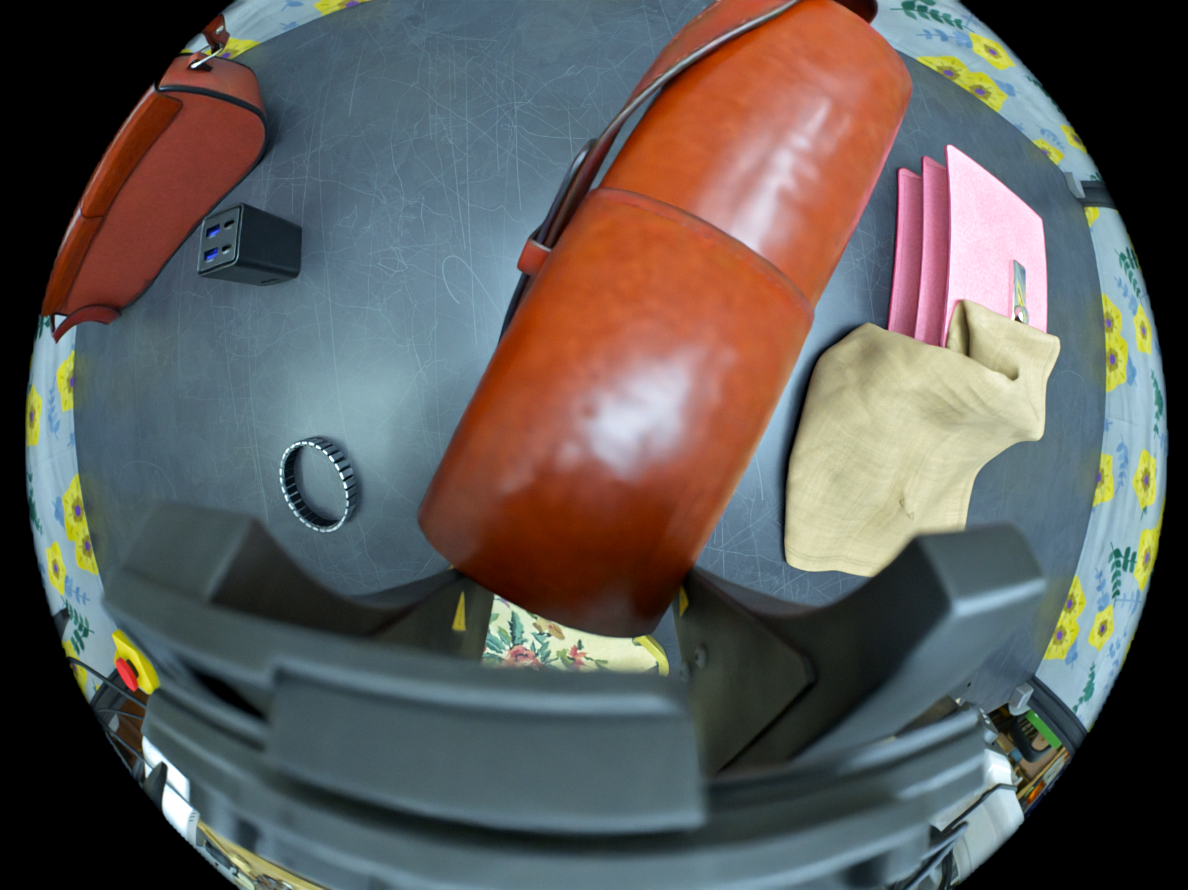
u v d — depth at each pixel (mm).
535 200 274
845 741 55
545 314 114
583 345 108
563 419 108
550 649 299
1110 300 273
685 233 106
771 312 112
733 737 83
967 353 229
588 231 114
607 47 253
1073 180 243
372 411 294
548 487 108
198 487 297
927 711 282
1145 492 210
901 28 209
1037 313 228
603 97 262
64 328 152
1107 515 304
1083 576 337
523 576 108
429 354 289
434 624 90
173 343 275
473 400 122
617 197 112
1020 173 268
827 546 312
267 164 255
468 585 115
